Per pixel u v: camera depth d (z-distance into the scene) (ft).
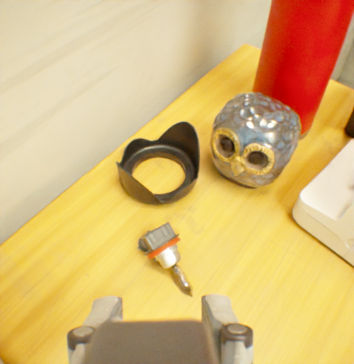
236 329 0.432
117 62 1.102
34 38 0.819
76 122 1.088
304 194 0.997
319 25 0.904
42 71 0.890
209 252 0.999
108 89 1.132
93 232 1.028
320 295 0.933
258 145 0.947
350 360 0.826
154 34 1.179
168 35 1.245
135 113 1.321
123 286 0.934
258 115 0.958
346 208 0.948
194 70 1.519
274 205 1.102
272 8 0.976
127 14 1.030
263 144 0.944
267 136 0.942
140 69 1.214
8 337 0.839
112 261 0.975
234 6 1.517
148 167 1.181
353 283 0.954
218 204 1.098
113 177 1.151
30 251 0.986
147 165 1.186
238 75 1.496
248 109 0.971
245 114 0.971
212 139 1.023
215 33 1.505
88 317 0.483
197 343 0.202
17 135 0.928
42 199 1.139
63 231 1.027
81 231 1.029
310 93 1.082
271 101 0.995
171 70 1.373
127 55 1.124
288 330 0.876
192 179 1.123
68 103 1.021
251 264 0.981
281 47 0.998
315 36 0.930
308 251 1.010
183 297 0.921
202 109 1.362
